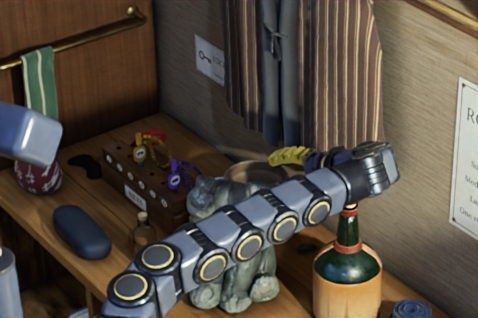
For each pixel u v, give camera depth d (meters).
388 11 2.001
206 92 2.533
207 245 1.590
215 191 2.042
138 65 2.607
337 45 1.987
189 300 2.155
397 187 2.139
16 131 1.240
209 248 1.587
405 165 2.101
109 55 2.550
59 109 2.528
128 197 2.396
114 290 1.529
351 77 2.004
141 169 2.360
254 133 2.442
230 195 2.040
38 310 2.567
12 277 1.318
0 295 1.312
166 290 1.554
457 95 1.939
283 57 2.102
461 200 2.014
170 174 2.274
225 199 2.033
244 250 1.617
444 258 2.103
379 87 2.003
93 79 2.550
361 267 2.034
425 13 1.934
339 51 1.990
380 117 2.030
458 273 2.087
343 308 2.055
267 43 2.126
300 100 2.120
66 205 2.324
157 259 1.562
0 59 2.392
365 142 1.862
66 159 2.522
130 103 2.636
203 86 2.535
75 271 2.233
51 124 1.276
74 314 2.447
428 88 1.988
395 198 2.154
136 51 2.589
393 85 2.055
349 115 2.043
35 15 2.401
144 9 2.557
